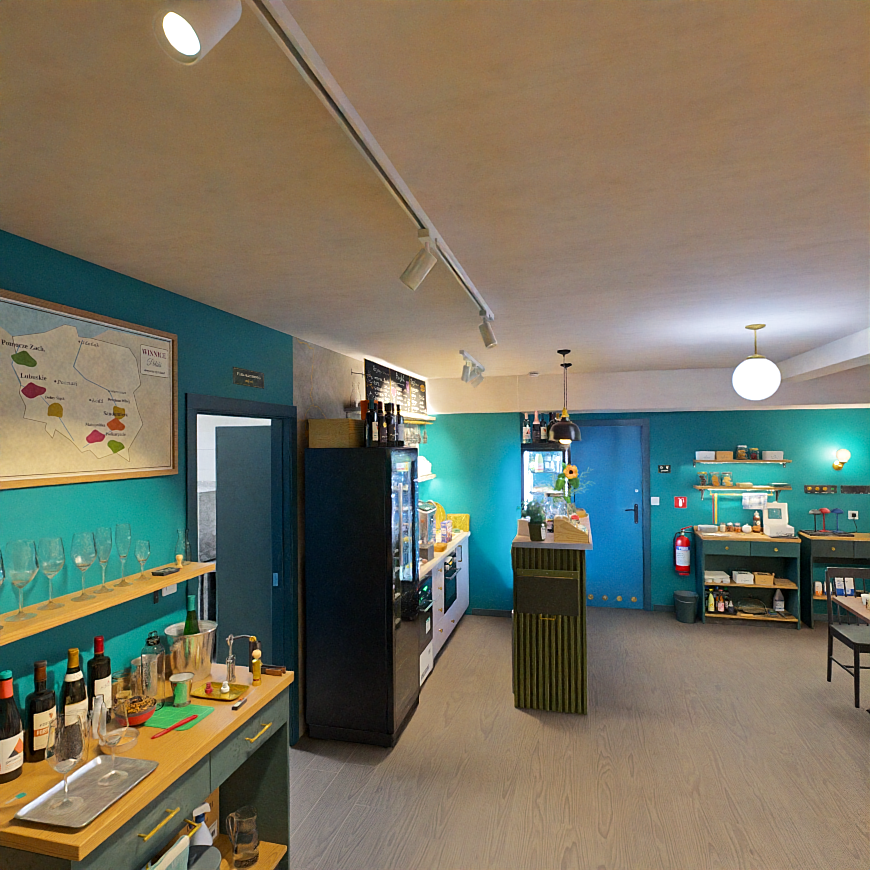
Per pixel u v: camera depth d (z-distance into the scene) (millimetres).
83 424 2042
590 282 2414
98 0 857
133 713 1923
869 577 4325
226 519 3747
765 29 930
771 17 904
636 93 1099
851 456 5748
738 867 2480
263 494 3682
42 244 1900
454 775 3181
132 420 2266
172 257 2044
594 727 3699
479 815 2839
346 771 3228
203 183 1464
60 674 1951
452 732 3651
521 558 3972
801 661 4763
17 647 1803
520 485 5998
